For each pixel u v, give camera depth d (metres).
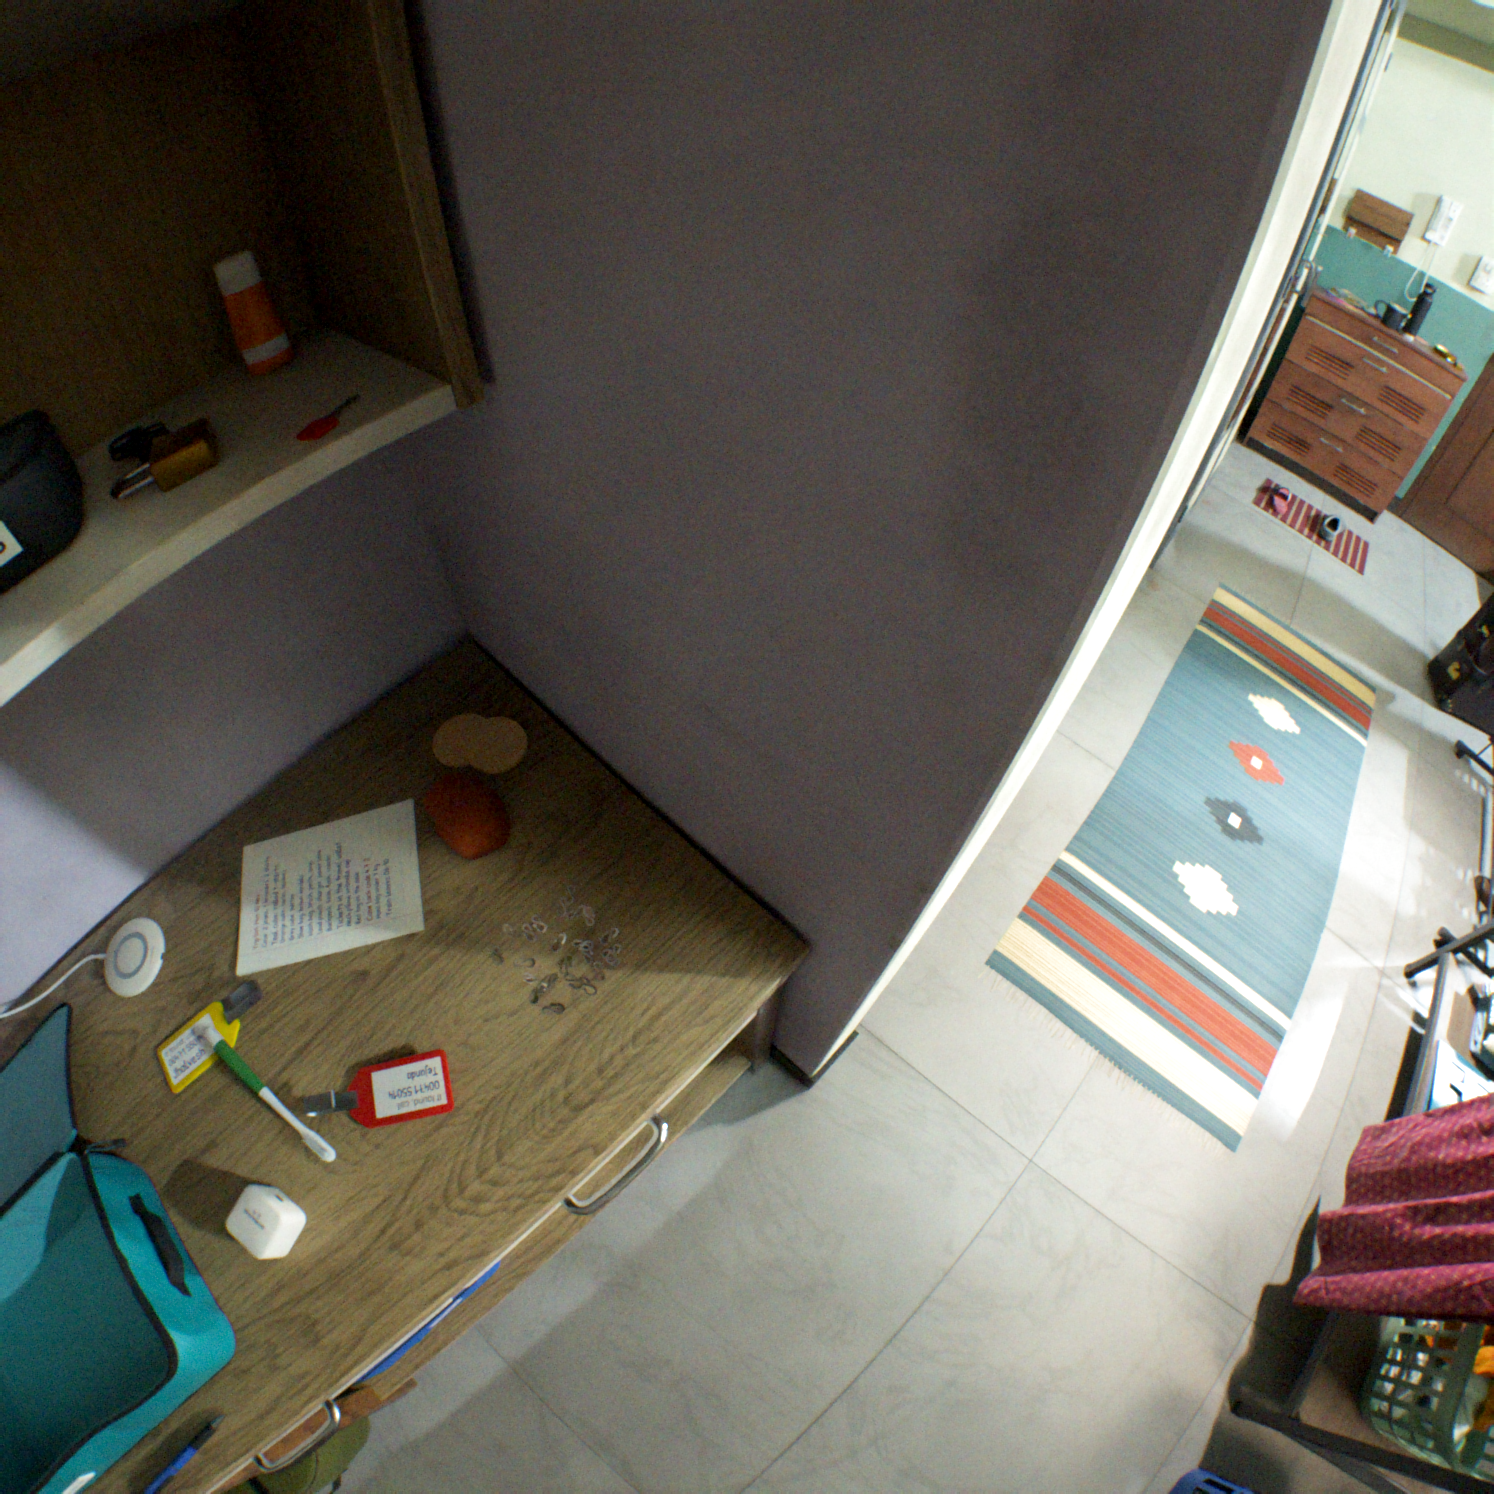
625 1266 0.933
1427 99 1.258
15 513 0.224
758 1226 0.982
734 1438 0.760
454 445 0.466
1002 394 0.168
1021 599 0.209
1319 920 1.288
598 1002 0.534
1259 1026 1.153
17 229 0.215
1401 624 1.964
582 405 0.315
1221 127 0.086
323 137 0.256
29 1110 0.366
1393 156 1.513
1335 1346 0.645
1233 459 2.581
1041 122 0.110
